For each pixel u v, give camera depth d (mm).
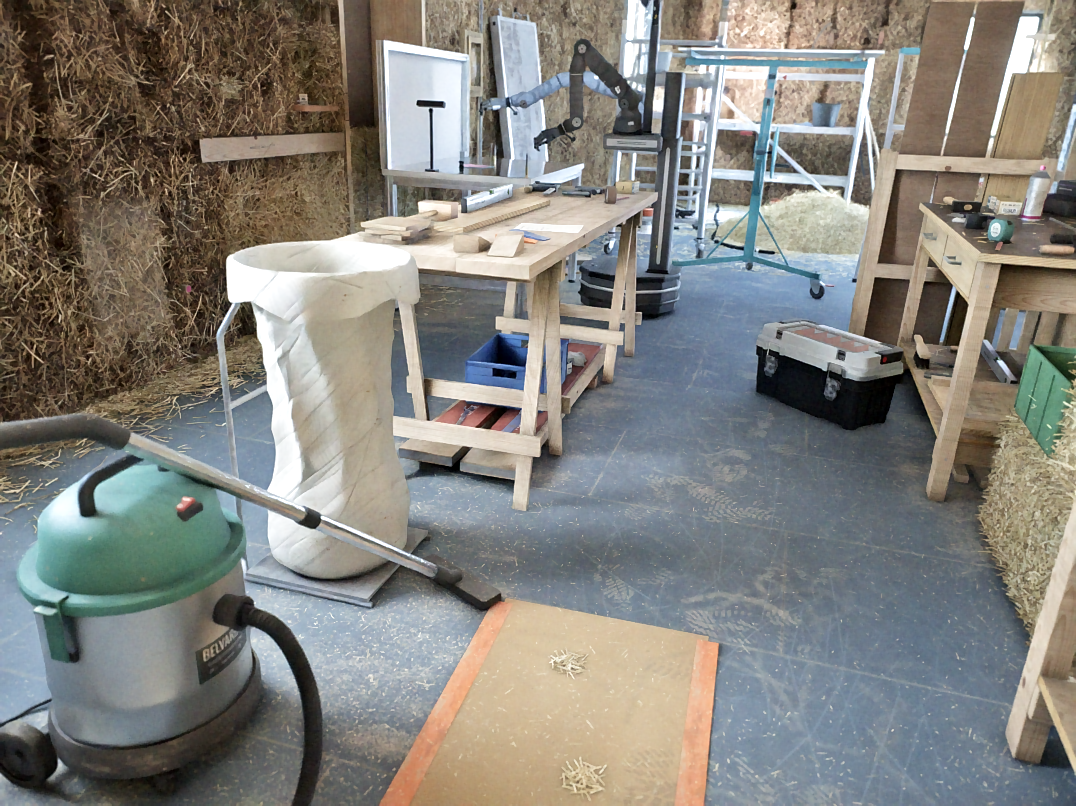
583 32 7325
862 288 3781
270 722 1596
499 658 1795
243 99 3599
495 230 2551
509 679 1732
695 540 2316
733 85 9472
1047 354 2281
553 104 7039
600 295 4647
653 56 4367
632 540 2302
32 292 2726
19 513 2323
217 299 3588
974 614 2032
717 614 1985
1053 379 2073
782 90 9402
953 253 2796
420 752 1533
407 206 5171
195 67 3281
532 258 2131
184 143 3333
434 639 1852
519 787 1465
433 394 2855
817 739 1609
